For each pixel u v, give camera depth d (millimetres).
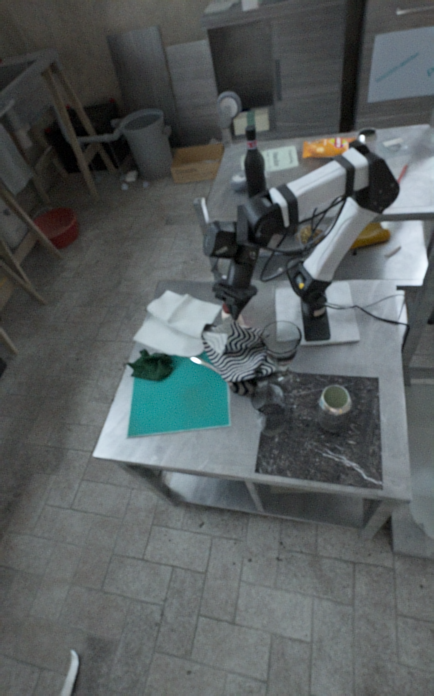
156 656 1194
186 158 2893
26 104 2172
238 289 808
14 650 1281
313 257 896
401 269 1390
